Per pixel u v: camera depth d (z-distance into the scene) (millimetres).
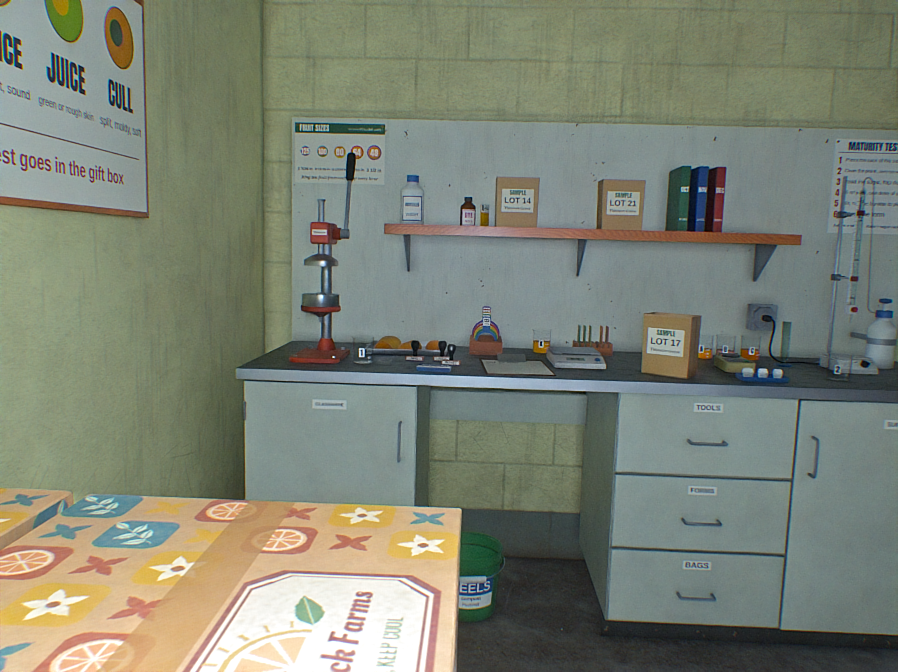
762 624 2330
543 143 2820
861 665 2308
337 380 2274
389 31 2813
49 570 587
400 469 2314
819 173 2793
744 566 2309
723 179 2609
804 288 2849
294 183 2878
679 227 2636
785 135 2781
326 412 2301
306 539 663
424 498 2807
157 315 1983
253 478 2338
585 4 2772
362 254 2902
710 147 2797
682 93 2798
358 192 2872
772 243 2599
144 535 662
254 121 2764
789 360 2793
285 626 512
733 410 2249
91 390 1656
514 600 2672
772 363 2702
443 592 569
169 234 2043
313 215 2890
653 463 2279
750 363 2428
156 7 1918
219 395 2483
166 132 2003
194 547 639
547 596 2710
